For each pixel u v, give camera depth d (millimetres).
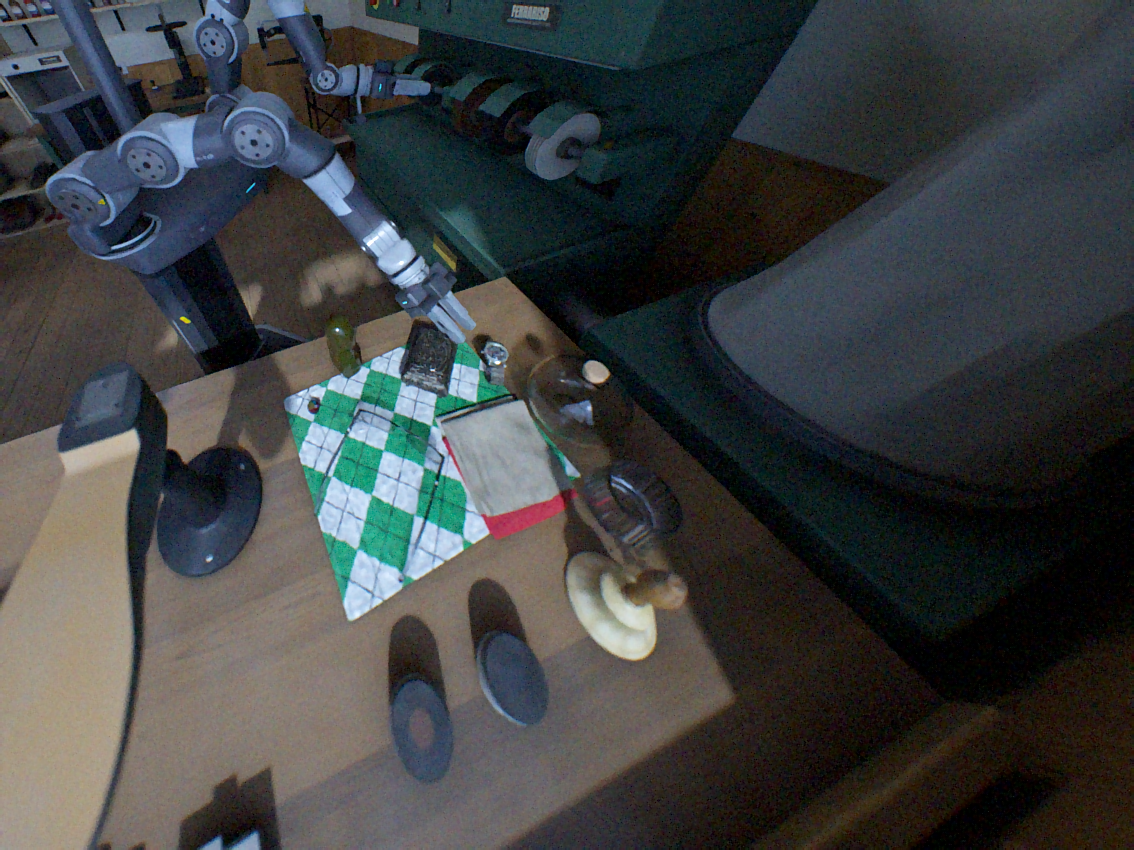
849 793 280
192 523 465
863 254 425
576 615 382
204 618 416
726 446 519
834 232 518
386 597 409
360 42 2756
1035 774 289
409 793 314
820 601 372
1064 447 377
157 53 2581
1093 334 314
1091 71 294
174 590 438
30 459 586
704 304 637
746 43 647
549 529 441
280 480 519
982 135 351
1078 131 305
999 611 485
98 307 2094
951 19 533
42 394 1673
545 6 715
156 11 2435
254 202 2838
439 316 581
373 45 2541
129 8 2383
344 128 1818
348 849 298
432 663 370
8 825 170
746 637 359
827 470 482
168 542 466
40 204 2941
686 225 953
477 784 314
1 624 222
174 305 1006
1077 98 301
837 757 304
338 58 2980
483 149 1439
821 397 466
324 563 441
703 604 379
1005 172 337
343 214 546
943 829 283
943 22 540
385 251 593
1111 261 299
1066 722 315
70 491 286
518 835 294
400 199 1513
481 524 450
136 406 320
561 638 373
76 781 177
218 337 1198
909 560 411
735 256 869
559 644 370
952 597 387
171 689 377
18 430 1544
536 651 368
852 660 341
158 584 444
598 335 683
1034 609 458
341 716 351
